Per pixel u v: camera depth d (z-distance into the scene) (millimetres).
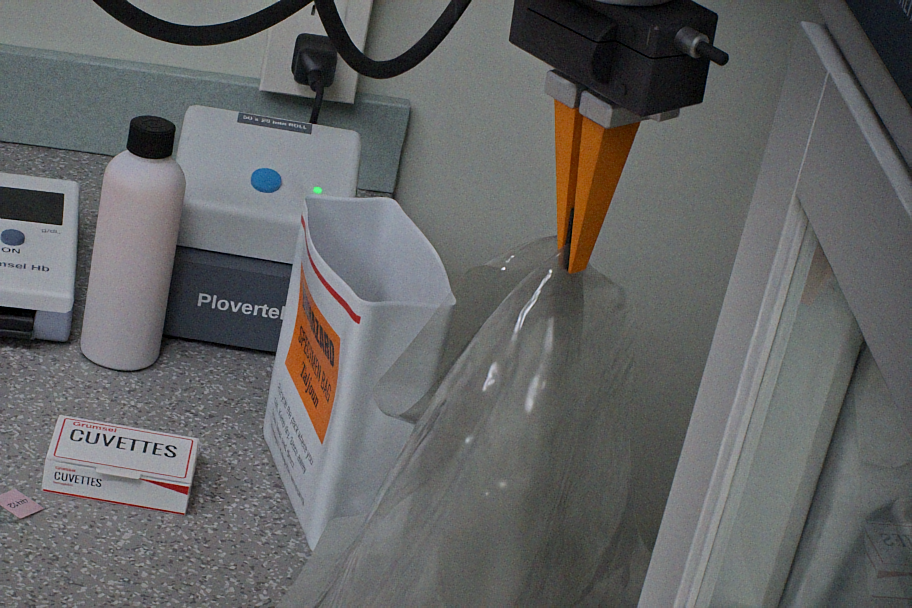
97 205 1773
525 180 1884
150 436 1456
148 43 1824
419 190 1887
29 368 1551
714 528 1064
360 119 1838
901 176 877
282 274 1584
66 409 1514
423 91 1847
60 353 1574
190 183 1589
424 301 1412
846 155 927
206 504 1444
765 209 1028
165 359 1589
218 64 1833
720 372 1065
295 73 1765
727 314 1066
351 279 1481
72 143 1843
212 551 1401
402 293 1442
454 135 1865
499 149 1871
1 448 1462
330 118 1837
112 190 1509
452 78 1842
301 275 1444
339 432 1372
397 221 1451
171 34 843
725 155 1876
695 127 1864
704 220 1903
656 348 1959
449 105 1853
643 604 1144
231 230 1586
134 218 1509
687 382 1975
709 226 1906
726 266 1924
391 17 1817
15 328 1554
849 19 957
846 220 917
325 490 1392
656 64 1061
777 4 1816
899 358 839
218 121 1632
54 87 1821
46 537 1387
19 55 1808
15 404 1510
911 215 847
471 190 1888
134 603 1343
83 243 1716
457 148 1870
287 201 1590
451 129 1862
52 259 1595
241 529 1426
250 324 1599
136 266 1526
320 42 1773
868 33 923
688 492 1091
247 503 1452
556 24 1084
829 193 943
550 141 1868
